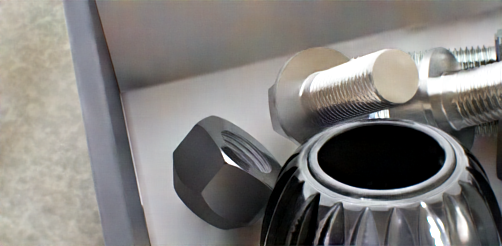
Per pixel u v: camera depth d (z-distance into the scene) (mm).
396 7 466
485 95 408
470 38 470
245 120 459
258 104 462
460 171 378
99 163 361
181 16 448
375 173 406
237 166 411
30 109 472
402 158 401
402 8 467
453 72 418
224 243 433
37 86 477
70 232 443
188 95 467
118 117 420
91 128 367
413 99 415
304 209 375
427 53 417
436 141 389
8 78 481
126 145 432
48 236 443
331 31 468
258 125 458
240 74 470
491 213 388
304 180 378
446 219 367
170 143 457
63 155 460
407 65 403
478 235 380
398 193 368
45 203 450
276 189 391
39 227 445
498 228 390
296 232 378
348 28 469
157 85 471
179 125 461
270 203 394
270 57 472
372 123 398
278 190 391
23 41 489
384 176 406
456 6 472
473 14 475
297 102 433
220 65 470
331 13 462
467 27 473
